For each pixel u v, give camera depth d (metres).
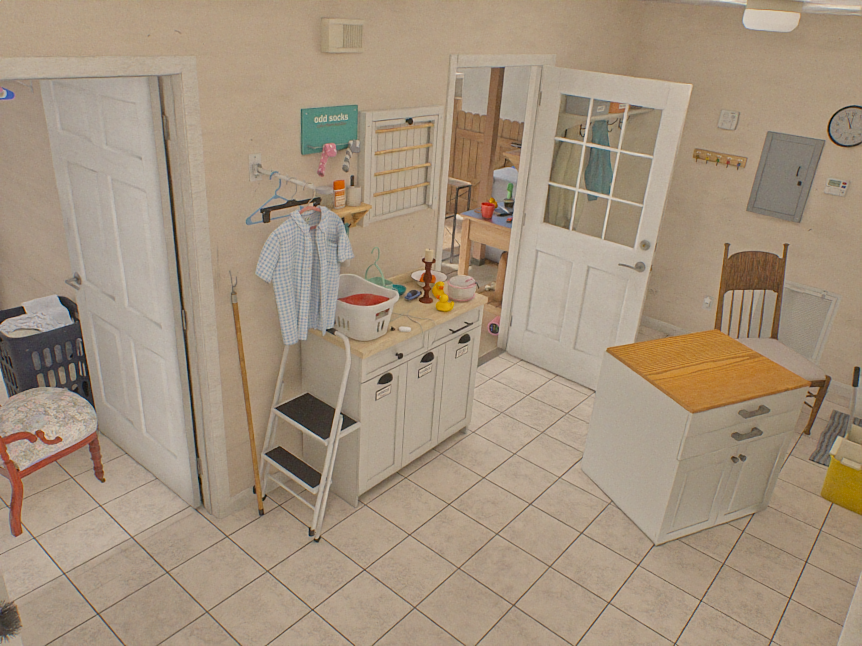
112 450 3.600
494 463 3.743
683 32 4.740
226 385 2.964
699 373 3.221
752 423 3.148
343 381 2.881
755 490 3.416
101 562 2.903
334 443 2.967
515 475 3.659
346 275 3.227
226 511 3.199
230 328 2.878
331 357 3.096
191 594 2.785
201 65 2.390
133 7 2.148
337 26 2.731
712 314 5.191
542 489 3.568
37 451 2.963
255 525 3.174
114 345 3.267
